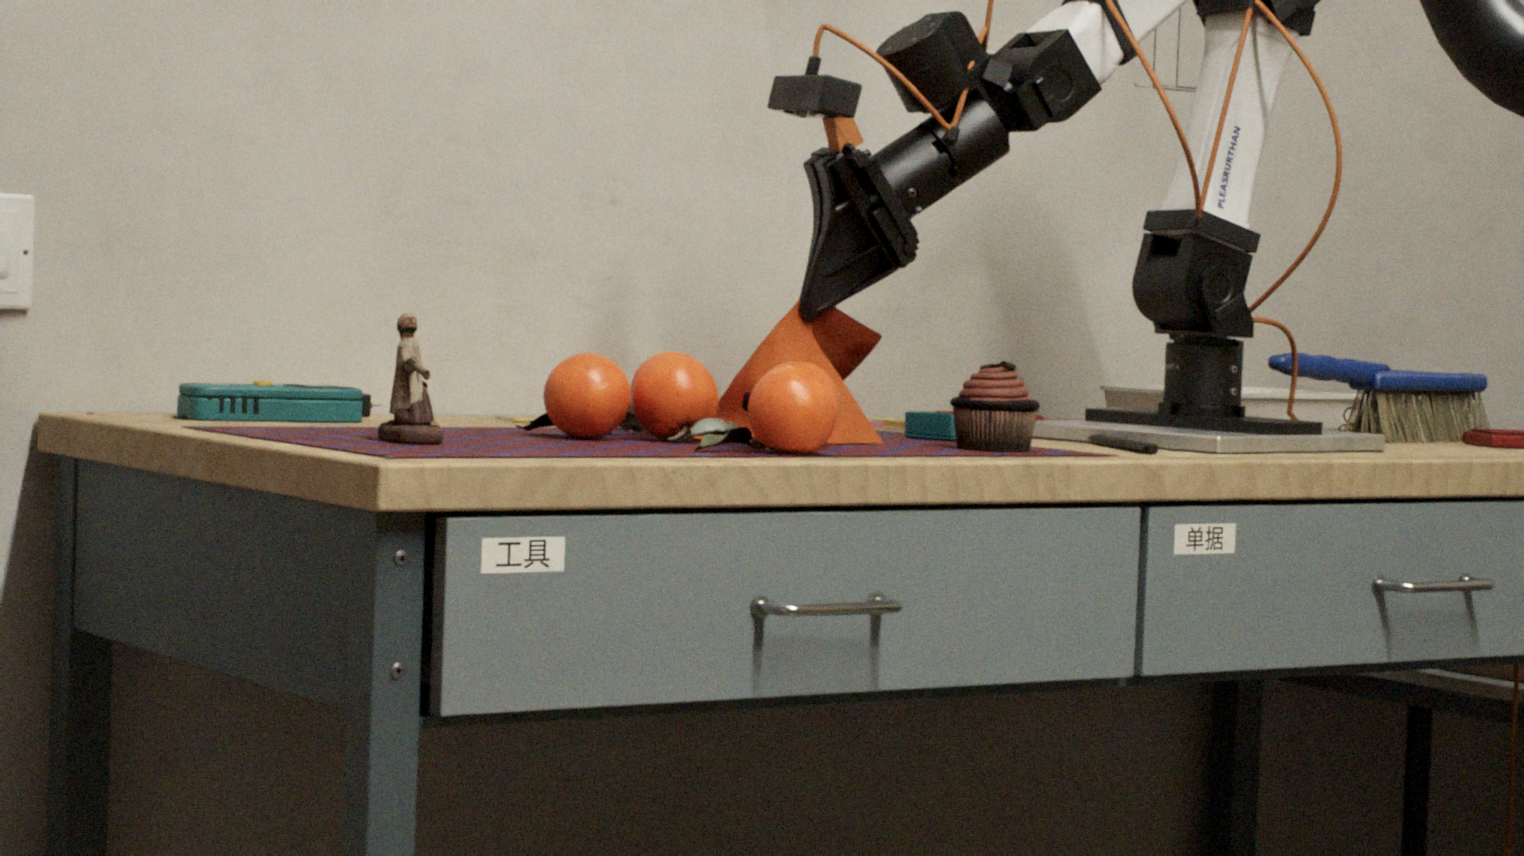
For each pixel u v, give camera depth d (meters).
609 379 2.159
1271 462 2.274
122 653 2.363
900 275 2.767
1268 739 3.066
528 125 2.538
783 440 2.075
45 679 2.329
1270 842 3.076
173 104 2.358
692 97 2.628
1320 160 3.057
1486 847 3.258
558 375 2.164
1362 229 3.096
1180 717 2.996
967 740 2.846
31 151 2.296
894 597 2.084
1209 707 3.018
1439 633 2.391
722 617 2.004
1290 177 3.035
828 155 2.297
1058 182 2.866
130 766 2.372
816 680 2.051
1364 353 3.109
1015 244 2.841
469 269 2.515
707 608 1.997
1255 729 2.979
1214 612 2.254
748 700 2.043
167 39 2.352
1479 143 3.185
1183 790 3.005
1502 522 2.424
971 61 2.317
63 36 2.305
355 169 2.450
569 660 1.939
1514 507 2.431
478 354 2.524
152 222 2.355
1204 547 2.244
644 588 1.968
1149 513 2.212
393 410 2.059
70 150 2.314
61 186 2.311
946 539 2.107
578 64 2.562
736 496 2.001
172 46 2.355
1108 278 2.909
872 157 2.279
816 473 2.037
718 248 2.653
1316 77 2.389
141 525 2.175
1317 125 3.052
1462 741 3.227
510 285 2.538
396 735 1.891
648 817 2.649
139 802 2.379
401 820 1.897
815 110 2.253
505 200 2.530
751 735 2.705
